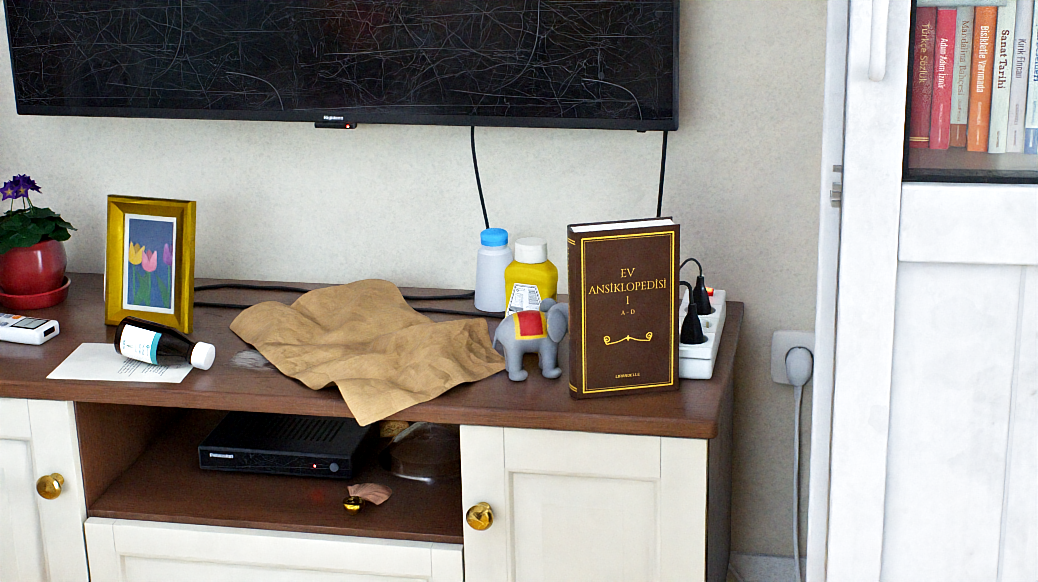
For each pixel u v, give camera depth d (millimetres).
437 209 2494
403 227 2513
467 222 2491
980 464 1662
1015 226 1565
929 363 1637
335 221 2532
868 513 1681
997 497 1671
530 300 2196
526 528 2113
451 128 2448
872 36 1493
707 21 2325
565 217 2459
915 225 1580
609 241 2012
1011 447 1650
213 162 2539
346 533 2181
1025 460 1653
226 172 2541
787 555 2562
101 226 2612
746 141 2369
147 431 2429
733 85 2347
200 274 2605
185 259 2296
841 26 1574
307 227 2544
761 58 2327
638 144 2401
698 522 2057
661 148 2397
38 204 2621
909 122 1561
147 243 2326
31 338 2287
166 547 2221
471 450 2086
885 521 1698
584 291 2026
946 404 1647
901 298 1620
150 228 2322
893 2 1515
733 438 2520
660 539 2076
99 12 2397
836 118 1603
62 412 2184
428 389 2096
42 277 2414
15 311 2422
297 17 2342
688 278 2452
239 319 2327
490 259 2353
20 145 2593
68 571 2264
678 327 2065
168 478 2332
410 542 2160
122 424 2344
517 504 2107
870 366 1630
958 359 1631
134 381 2161
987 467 1662
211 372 2184
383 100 2357
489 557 2131
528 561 2128
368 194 2507
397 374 2149
